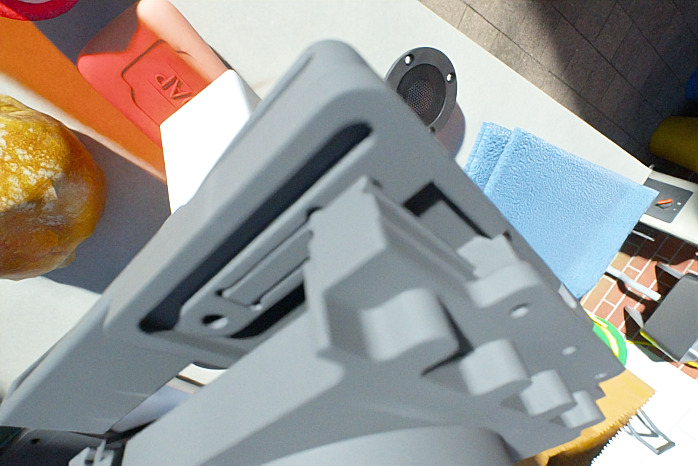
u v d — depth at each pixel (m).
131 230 0.261
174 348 0.057
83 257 0.255
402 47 0.288
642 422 2.081
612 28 1.463
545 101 0.388
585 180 0.453
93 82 0.195
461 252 0.055
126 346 0.065
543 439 0.075
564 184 0.437
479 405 0.051
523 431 0.067
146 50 0.195
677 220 1.728
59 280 0.255
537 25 1.289
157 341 0.055
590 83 1.558
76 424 0.082
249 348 0.064
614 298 2.273
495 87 0.348
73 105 0.214
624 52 1.563
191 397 0.054
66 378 0.068
